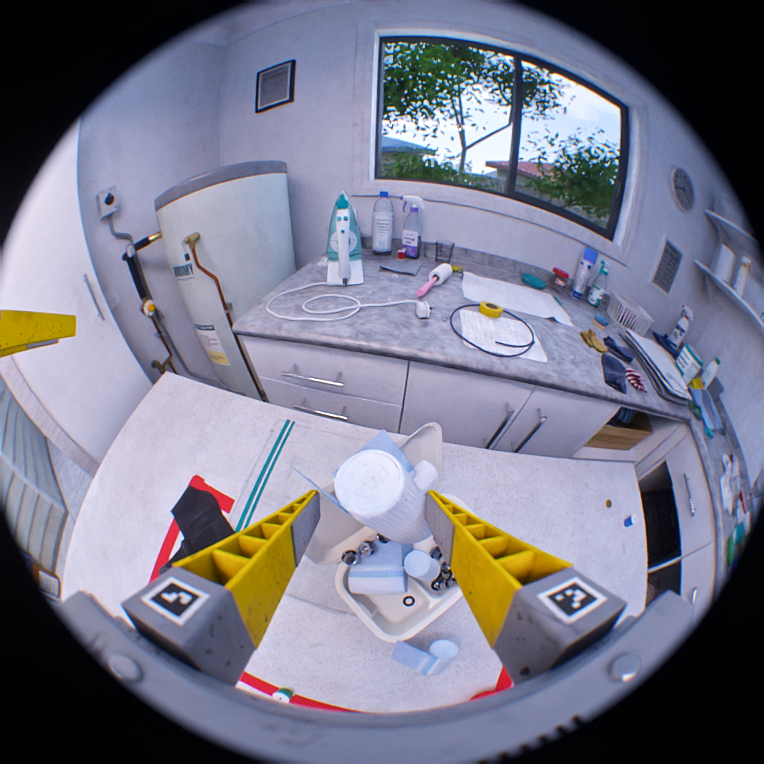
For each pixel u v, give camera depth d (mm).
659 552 398
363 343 486
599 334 590
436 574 279
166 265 694
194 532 312
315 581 295
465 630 228
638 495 339
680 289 505
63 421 238
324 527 271
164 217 422
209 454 444
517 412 544
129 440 424
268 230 638
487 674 148
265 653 176
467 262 907
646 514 575
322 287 671
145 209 459
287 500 396
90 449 342
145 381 601
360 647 213
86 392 339
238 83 339
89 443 341
